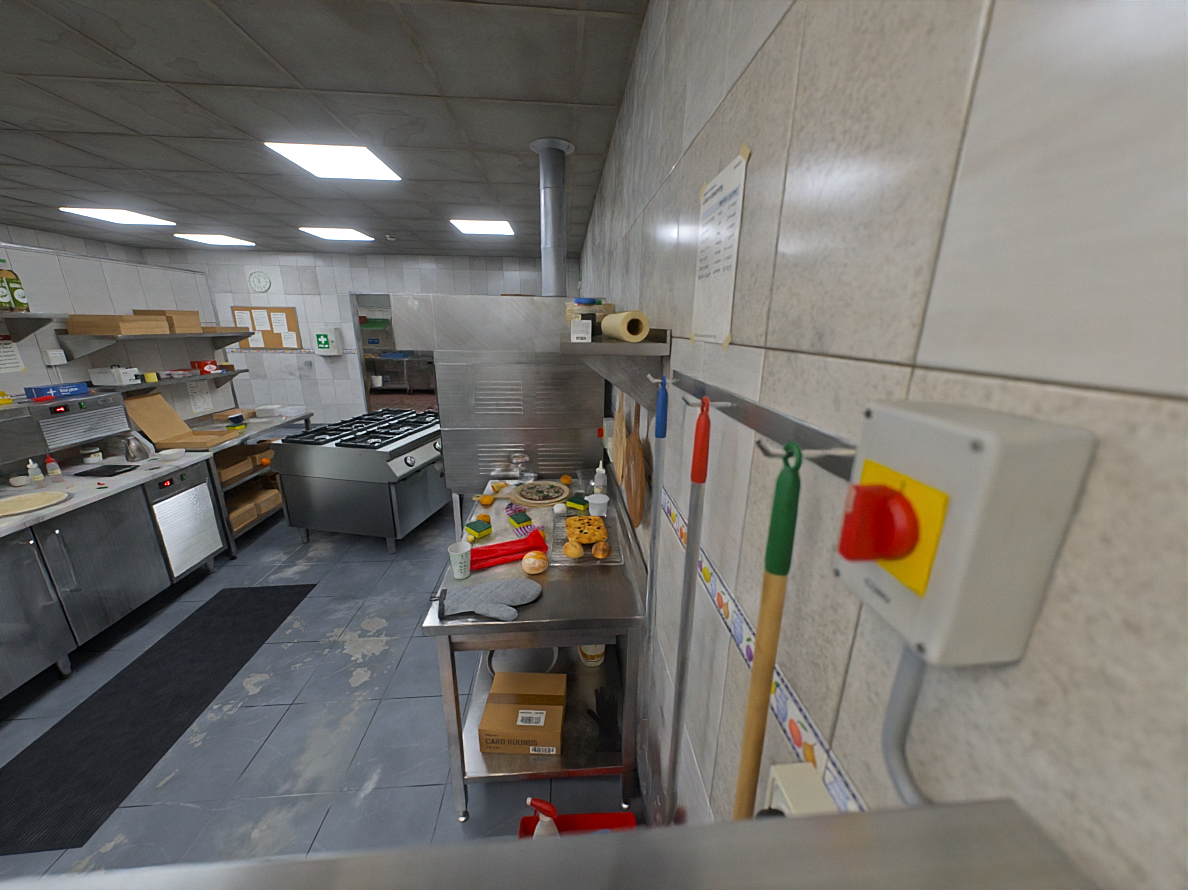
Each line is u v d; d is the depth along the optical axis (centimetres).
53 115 210.2
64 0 133.8
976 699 28.7
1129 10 20.7
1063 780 23.7
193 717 188.2
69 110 204.9
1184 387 19.0
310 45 154.3
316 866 19.4
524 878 19.1
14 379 242.1
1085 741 22.7
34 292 251.7
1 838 143.5
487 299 215.2
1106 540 21.7
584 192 323.4
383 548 330.4
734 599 69.8
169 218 423.7
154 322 288.8
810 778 46.1
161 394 330.8
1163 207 19.6
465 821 150.3
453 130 221.4
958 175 29.6
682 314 97.9
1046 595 24.5
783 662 54.1
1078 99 22.7
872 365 38.1
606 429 222.1
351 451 301.9
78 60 165.0
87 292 279.9
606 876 19.2
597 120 208.6
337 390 681.4
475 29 144.8
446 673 131.6
